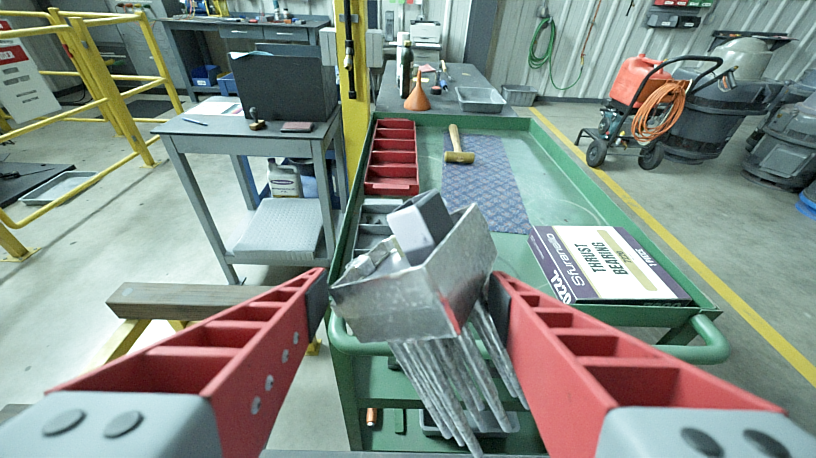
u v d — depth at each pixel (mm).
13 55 1685
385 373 772
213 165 2678
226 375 57
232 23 3427
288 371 86
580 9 3963
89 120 3017
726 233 2152
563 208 772
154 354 64
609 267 544
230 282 1610
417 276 90
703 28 4078
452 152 933
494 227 697
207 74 4151
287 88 1149
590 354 75
